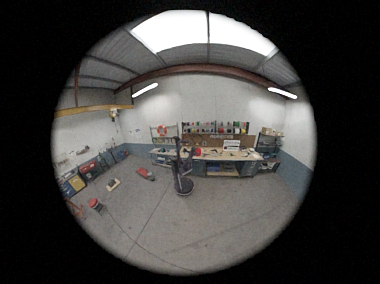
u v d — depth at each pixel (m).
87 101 1.439
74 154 1.089
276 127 1.342
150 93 2.361
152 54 0.971
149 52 0.953
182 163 1.648
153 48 0.834
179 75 1.822
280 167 1.239
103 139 2.742
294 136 0.727
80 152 1.409
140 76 2.029
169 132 2.792
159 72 1.821
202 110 2.120
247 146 2.018
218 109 1.951
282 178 1.027
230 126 2.022
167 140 2.968
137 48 0.695
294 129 0.707
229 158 1.758
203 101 1.996
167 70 1.736
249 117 1.685
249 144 1.965
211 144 2.440
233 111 1.814
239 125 1.750
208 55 0.989
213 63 1.255
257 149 1.912
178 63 1.586
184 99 2.139
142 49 0.779
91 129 1.983
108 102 2.679
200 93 1.918
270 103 1.187
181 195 1.628
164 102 2.368
